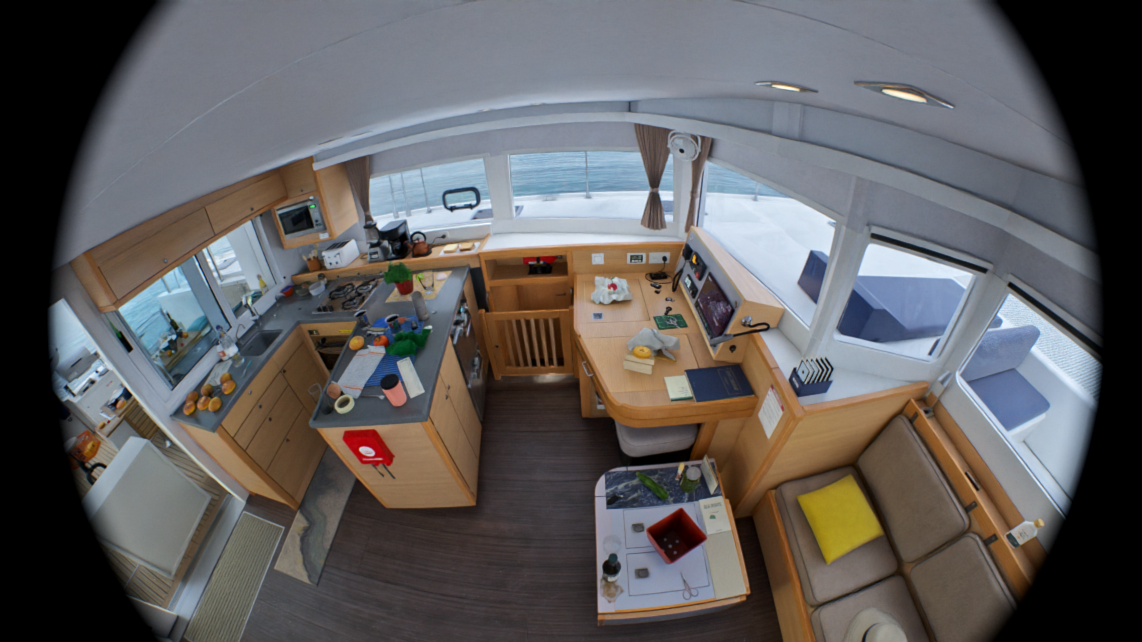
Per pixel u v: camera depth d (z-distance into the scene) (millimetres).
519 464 2142
